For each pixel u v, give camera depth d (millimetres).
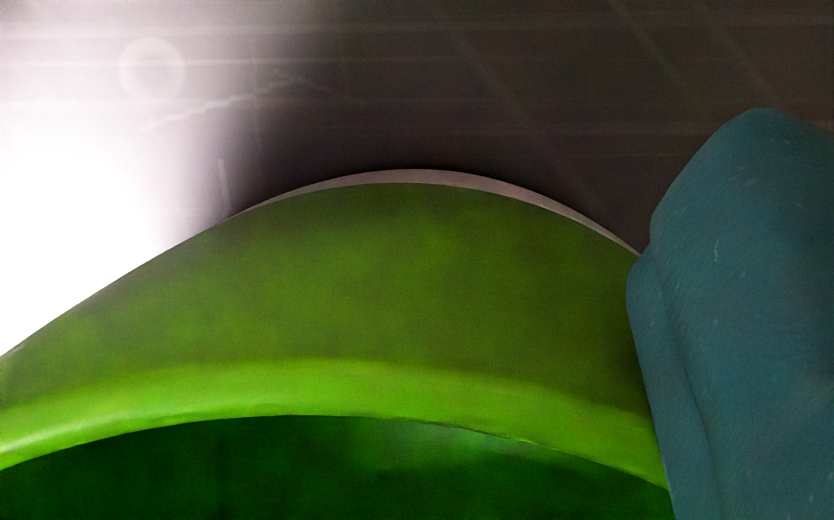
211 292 104
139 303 106
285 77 172
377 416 88
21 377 96
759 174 90
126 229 177
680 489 82
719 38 169
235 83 172
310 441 174
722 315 84
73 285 179
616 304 111
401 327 94
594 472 173
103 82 173
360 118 173
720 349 83
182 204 176
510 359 91
